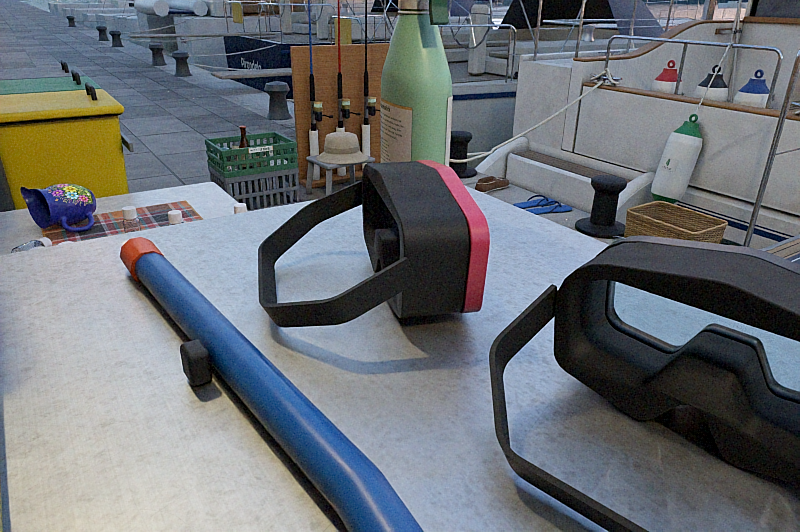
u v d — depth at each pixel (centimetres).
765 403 28.1
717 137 391.5
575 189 469.3
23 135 173.1
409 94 50.9
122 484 25.7
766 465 26.1
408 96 51.0
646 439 28.8
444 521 24.2
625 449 28.2
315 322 35.1
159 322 38.3
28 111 171.3
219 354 31.5
